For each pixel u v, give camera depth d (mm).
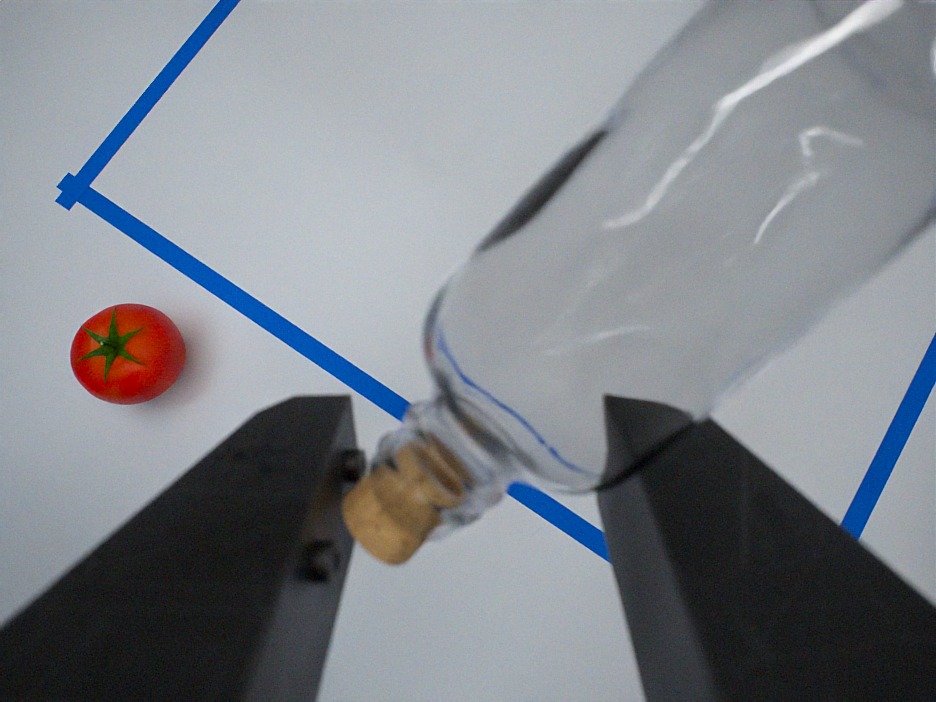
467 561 336
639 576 82
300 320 365
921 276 367
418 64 398
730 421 350
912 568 333
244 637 61
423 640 328
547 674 324
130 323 320
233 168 385
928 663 58
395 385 356
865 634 61
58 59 402
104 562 70
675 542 72
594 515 341
